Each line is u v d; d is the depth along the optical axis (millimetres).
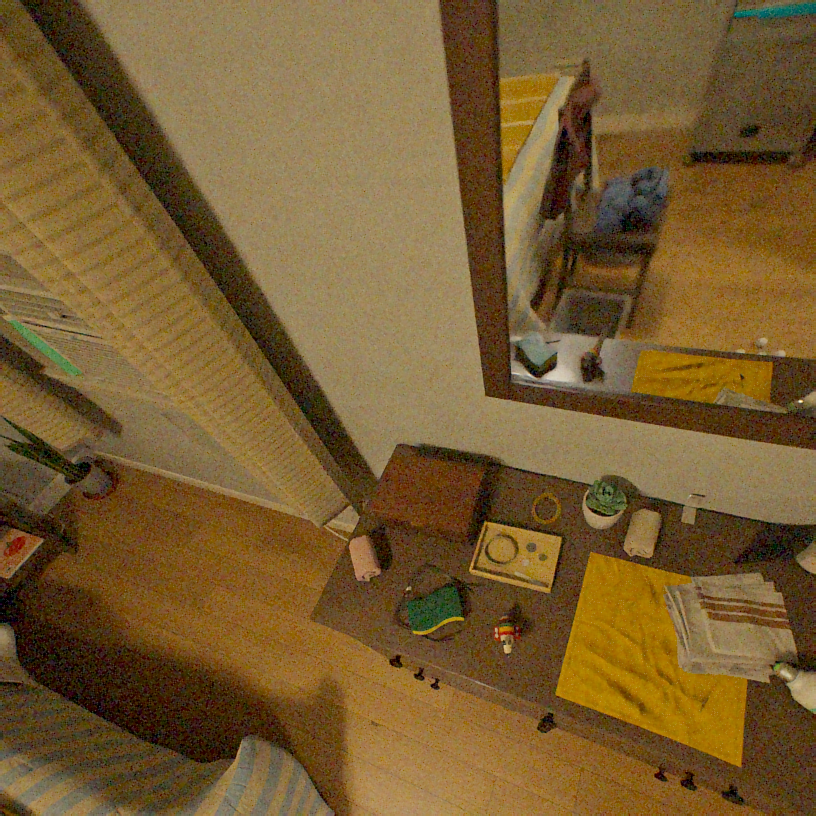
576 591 837
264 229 671
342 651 1699
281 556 1952
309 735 1572
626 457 832
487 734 1479
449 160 495
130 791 1064
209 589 1933
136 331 684
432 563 914
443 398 876
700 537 847
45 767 1083
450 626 845
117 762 1172
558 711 744
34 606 2043
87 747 1207
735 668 721
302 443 1049
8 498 2165
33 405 1503
